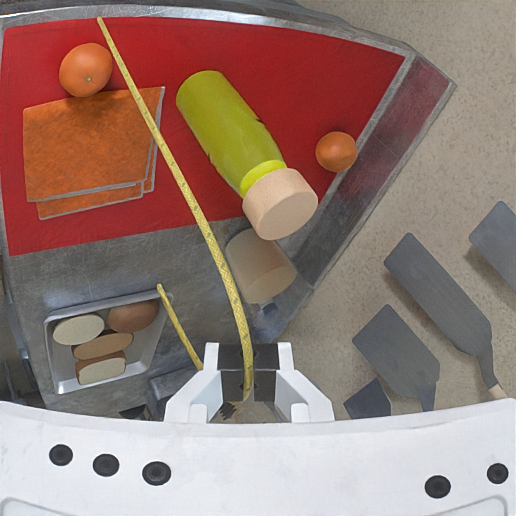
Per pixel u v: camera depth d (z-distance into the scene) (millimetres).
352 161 615
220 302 905
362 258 774
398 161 634
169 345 956
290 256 895
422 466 102
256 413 1235
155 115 435
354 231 752
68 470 96
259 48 434
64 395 898
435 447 107
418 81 566
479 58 492
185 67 409
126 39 346
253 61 445
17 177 399
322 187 736
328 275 861
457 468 99
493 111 500
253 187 345
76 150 411
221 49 412
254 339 1106
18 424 106
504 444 104
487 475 95
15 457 95
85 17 302
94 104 379
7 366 2221
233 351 157
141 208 551
